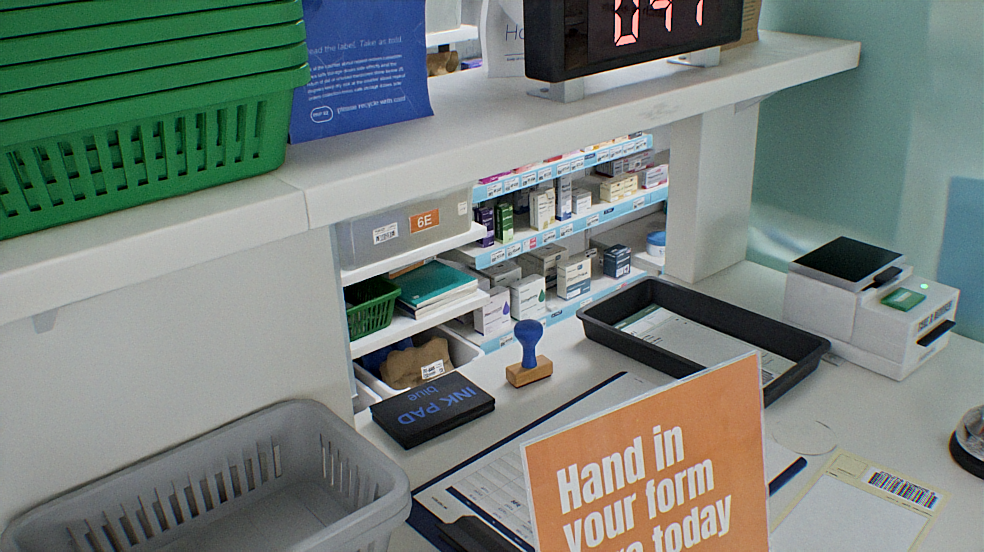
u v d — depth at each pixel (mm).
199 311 675
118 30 478
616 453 457
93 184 513
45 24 453
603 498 457
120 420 659
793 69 884
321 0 645
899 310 879
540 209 2478
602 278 2845
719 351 950
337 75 668
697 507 494
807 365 865
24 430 612
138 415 668
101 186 519
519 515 719
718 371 485
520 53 841
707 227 1101
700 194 1068
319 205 566
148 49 492
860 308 893
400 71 693
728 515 508
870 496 723
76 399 631
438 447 818
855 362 917
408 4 677
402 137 663
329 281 747
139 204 540
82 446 645
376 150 633
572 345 987
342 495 715
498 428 843
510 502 735
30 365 601
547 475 436
